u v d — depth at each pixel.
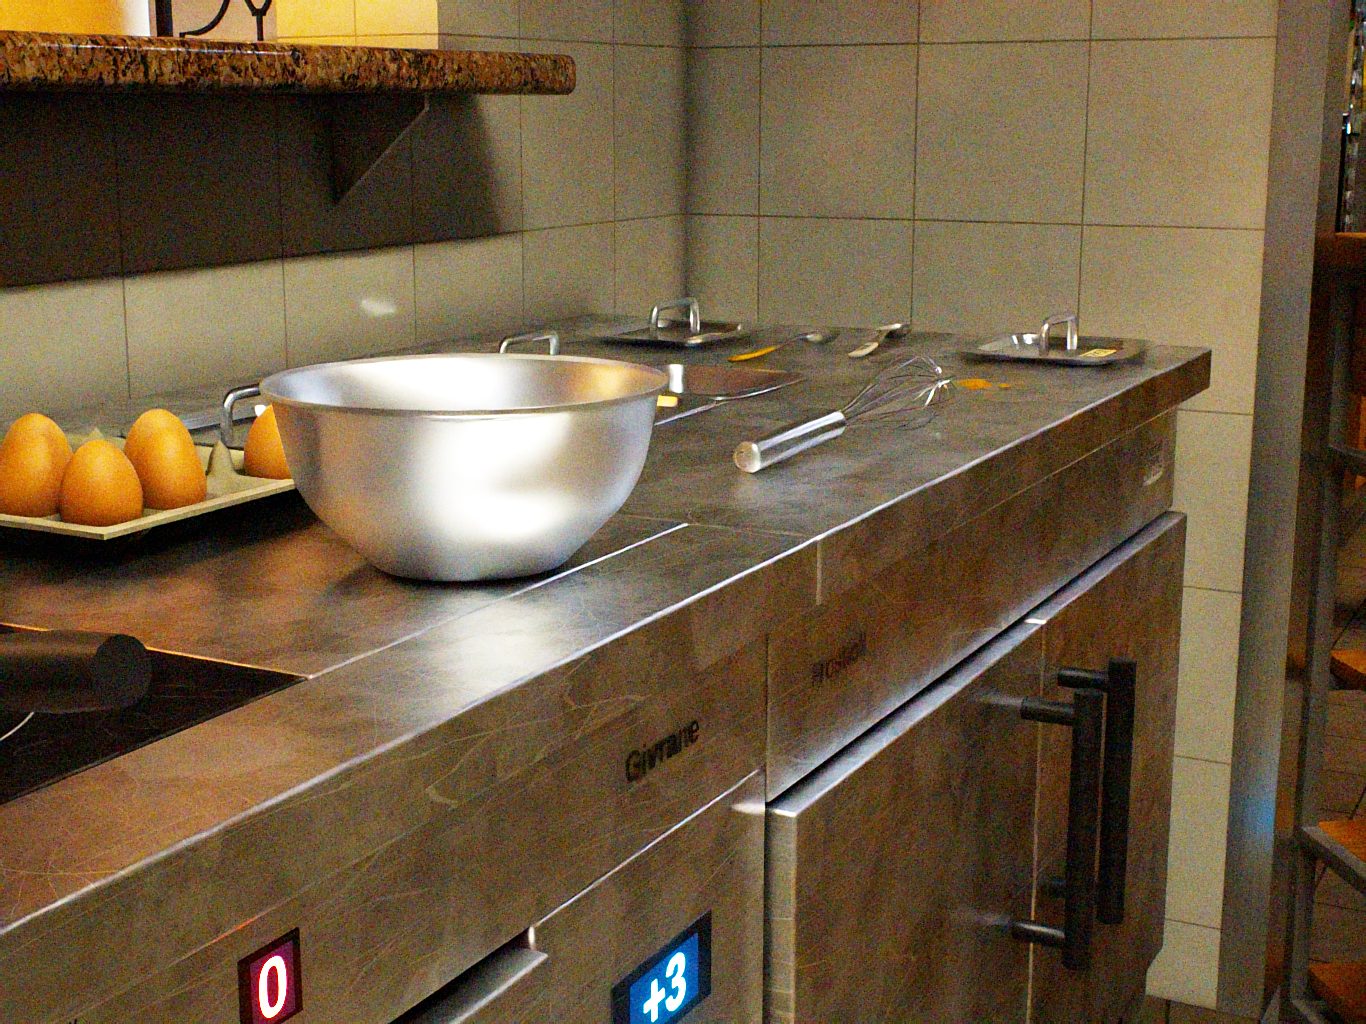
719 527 1.073
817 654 1.141
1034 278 2.186
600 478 0.923
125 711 0.748
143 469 1.031
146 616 0.888
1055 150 2.148
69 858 0.601
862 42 2.234
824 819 1.133
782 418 1.448
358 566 0.984
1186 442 2.137
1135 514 1.785
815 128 2.281
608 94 2.189
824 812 1.132
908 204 2.242
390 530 0.912
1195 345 2.113
